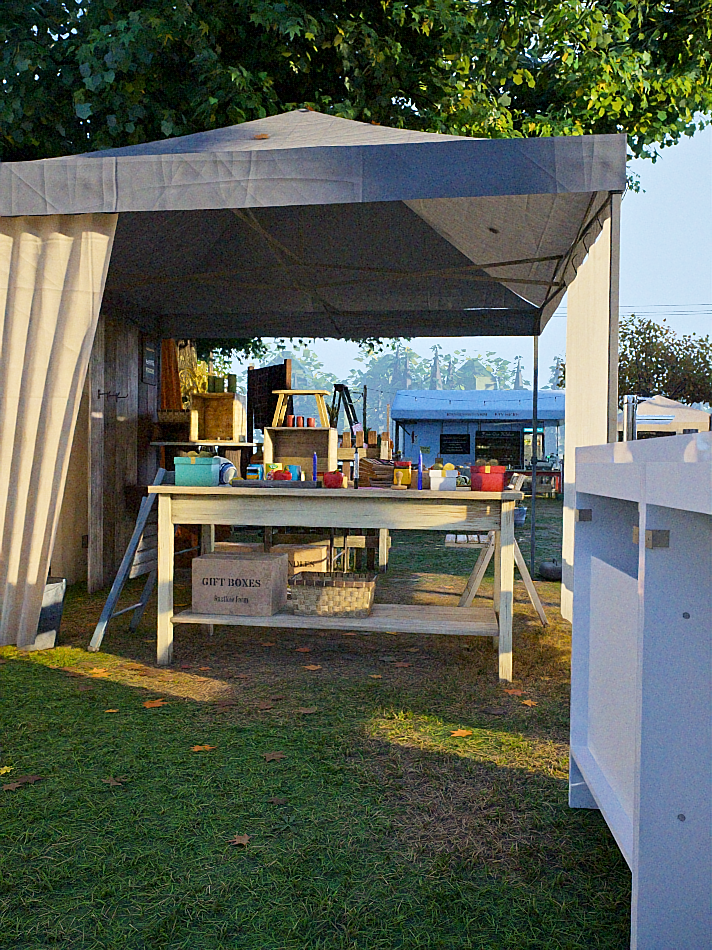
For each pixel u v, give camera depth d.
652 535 1.252
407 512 3.072
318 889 1.516
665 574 1.290
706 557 1.284
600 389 3.197
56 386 3.118
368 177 2.852
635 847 1.320
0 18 5.171
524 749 2.284
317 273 5.477
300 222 4.428
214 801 1.910
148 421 5.727
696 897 1.294
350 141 3.664
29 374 3.152
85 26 5.494
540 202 3.618
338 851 1.665
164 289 5.667
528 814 1.852
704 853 1.291
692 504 1.066
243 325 6.023
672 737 1.293
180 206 2.953
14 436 3.175
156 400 5.871
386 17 5.276
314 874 1.572
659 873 1.299
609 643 1.688
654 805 1.298
